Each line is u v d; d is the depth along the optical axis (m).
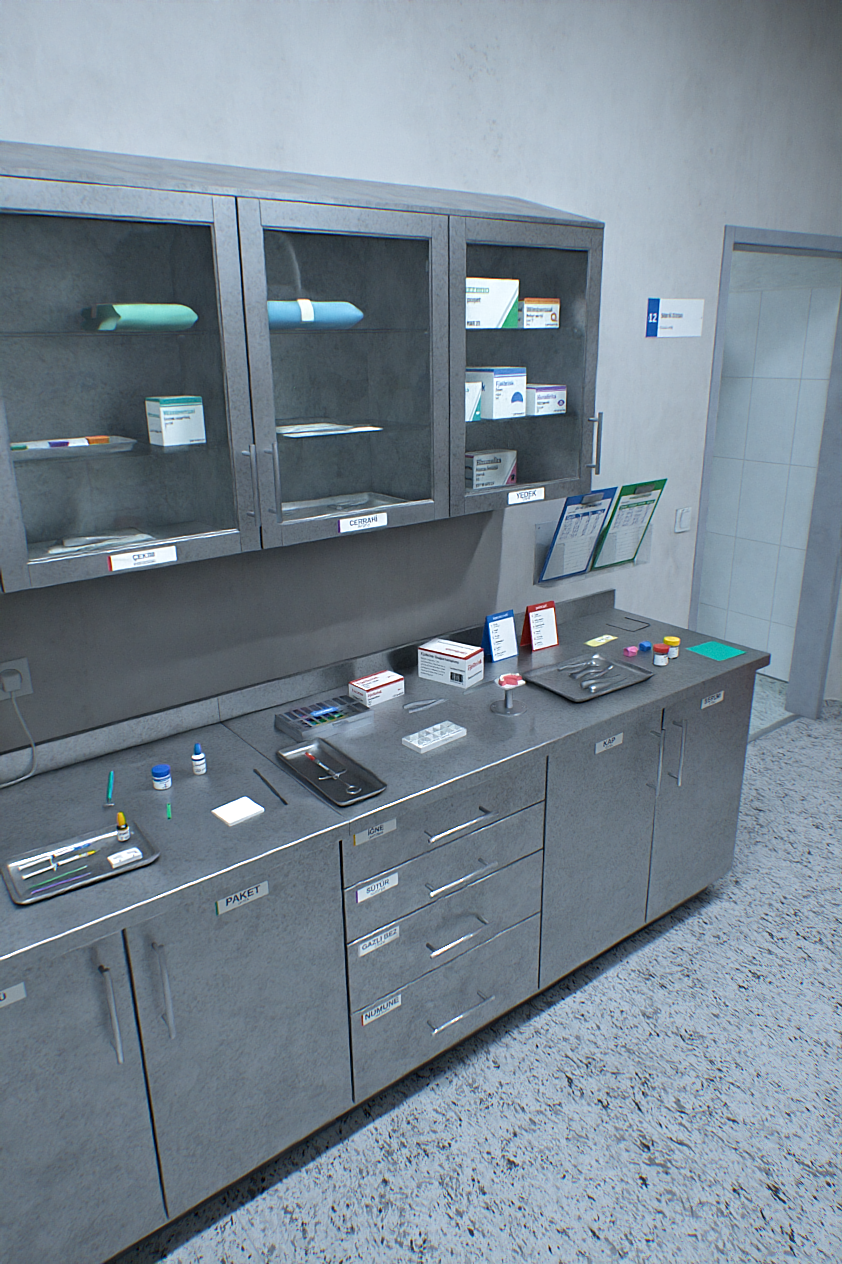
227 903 1.622
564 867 2.255
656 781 2.421
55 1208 1.560
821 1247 1.786
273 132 1.894
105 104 1.682
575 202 2.469
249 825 1.697
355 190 1.835
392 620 2.445
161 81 1.732
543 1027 2.367
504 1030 2.359
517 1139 2.038
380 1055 1.998
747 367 4.225
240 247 1.584
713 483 4.511
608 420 2.783
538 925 2.249
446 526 2.480
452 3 2.078
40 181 1.363
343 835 1.708
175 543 1.650
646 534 3.051
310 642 2.293
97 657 1.950
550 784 2.131
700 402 3.050
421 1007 2.044
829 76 3.031
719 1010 2.416
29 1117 1.481
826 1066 2.226
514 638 2.567
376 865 1.836
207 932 1.612
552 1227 1.835
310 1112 1.903
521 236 1.970
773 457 4.214
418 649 2.402
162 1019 1.599
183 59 1.747
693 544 3.239
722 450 4.429
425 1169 1.968
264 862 1.605
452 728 2.089
